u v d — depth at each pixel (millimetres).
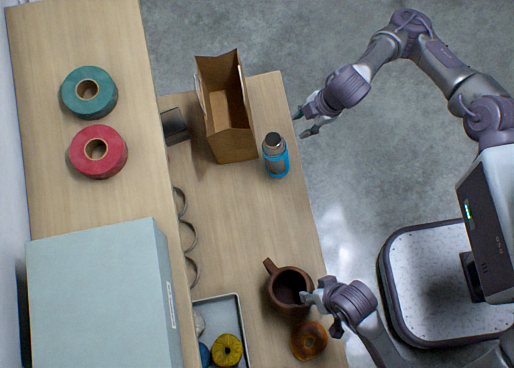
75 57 1133
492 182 1238
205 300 1721
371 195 2658
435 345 2232
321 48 2860
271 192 1825
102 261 914
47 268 918
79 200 1060
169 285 972
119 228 925
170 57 2910
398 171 2676
